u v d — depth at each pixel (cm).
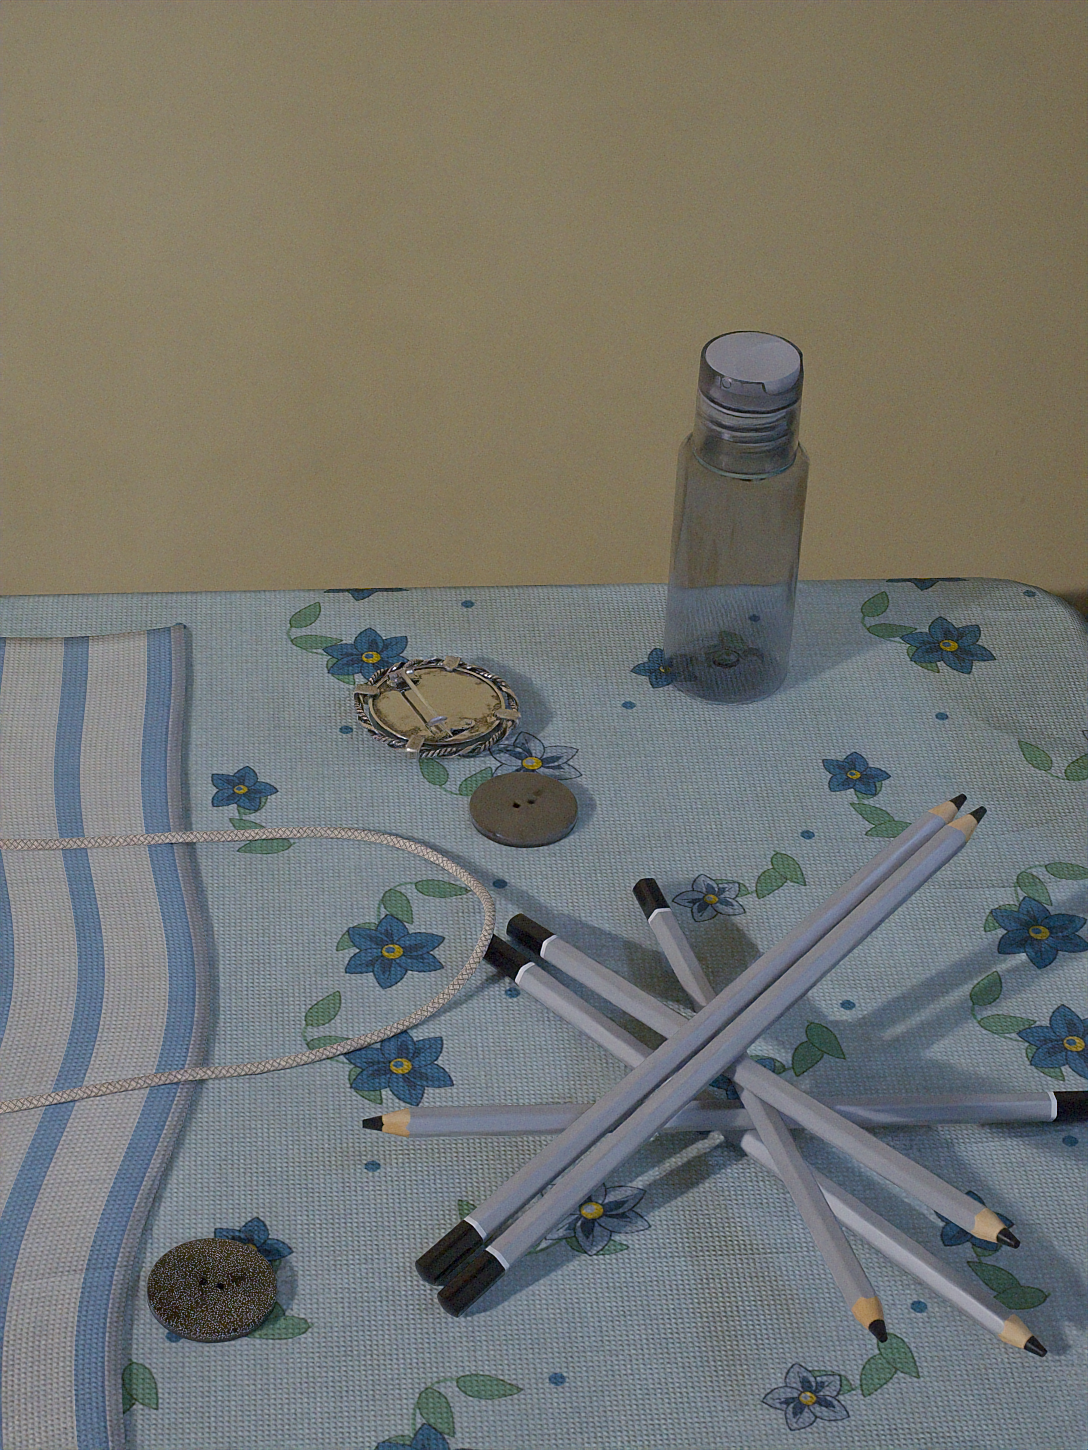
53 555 97.5
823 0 88.3
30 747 82.2
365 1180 70.6
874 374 96.0
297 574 98.7
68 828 79.6
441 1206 70.0
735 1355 66.9
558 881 79.0
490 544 98.6
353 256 92.0
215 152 89.5
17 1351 66.0
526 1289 68.2
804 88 89.9
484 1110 70.1
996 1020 75.5
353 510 97.4
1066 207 93.0
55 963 75.7
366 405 95.1
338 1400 65.5
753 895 78.8
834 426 97.0
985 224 93.1
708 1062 70.0
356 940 76.9
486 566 99.1
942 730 84.5
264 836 79.6
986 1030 75.2
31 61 87.3
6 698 83.8
